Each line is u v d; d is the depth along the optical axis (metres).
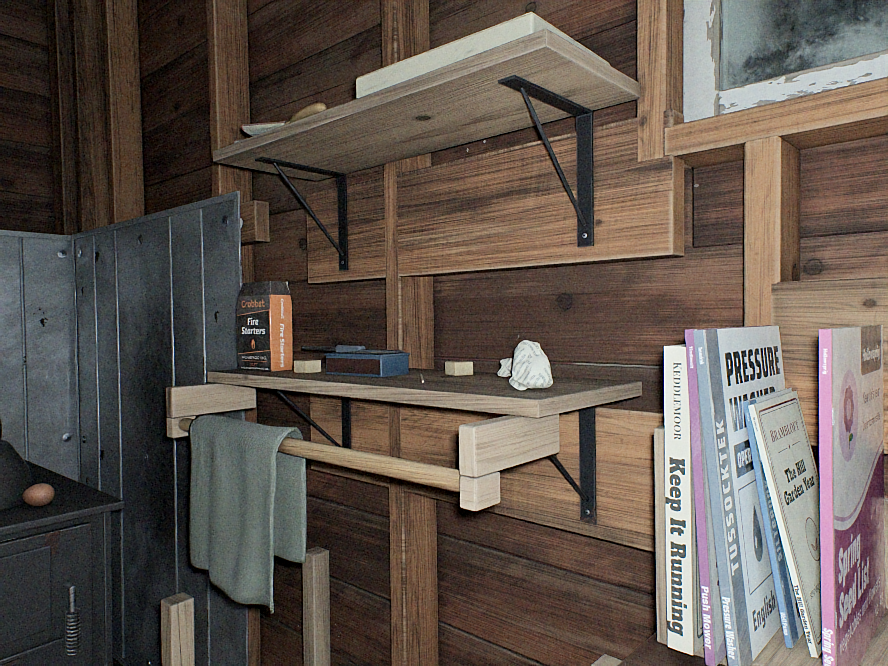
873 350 0.598
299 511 0.865
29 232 2.007
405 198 1.115
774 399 0.625
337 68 1.367
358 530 1.363
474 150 1.124
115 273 1.853
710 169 0.857
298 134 0.957
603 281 0.965
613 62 0.946
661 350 0.908
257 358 1.089
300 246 1.472
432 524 1.197
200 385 1.060
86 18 2.129
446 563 1.195
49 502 1.251
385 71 0.831
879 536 0.619
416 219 1.099
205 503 0.966
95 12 2.149
